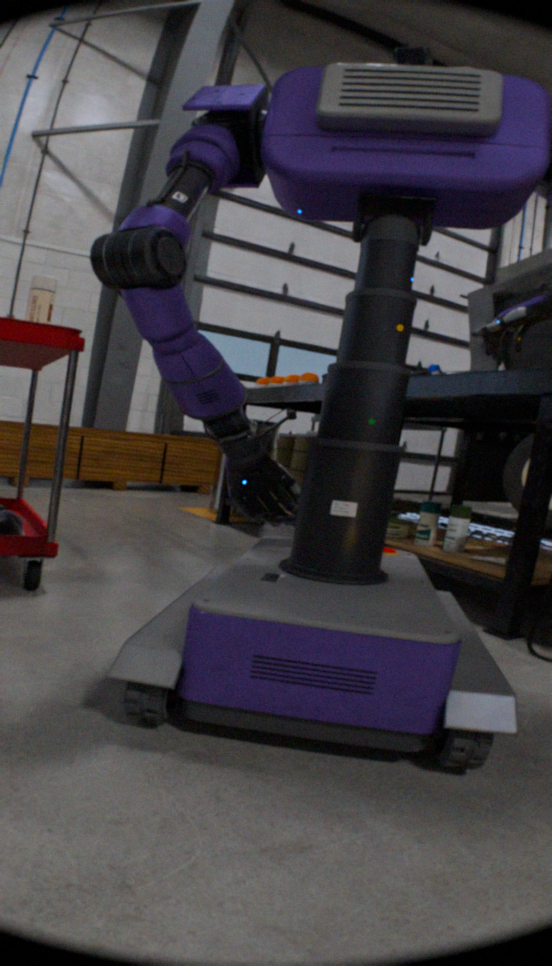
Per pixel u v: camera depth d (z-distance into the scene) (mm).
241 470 1234
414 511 2521
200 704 792
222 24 3632
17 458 3686
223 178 980
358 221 980
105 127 3926
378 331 964
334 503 976
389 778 740
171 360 976
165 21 4316
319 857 562
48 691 909
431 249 6188
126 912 447
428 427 3420
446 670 730
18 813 583
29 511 1847
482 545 1970
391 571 1116
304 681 757
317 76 910
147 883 495
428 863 558
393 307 961
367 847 584
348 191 964
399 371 971
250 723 783
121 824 589
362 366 961
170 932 424
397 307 962
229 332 5185
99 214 4477
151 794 656
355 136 908
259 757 772
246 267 5153
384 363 972
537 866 549
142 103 4426
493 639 1411
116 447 3997
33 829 558
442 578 2101
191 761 744
